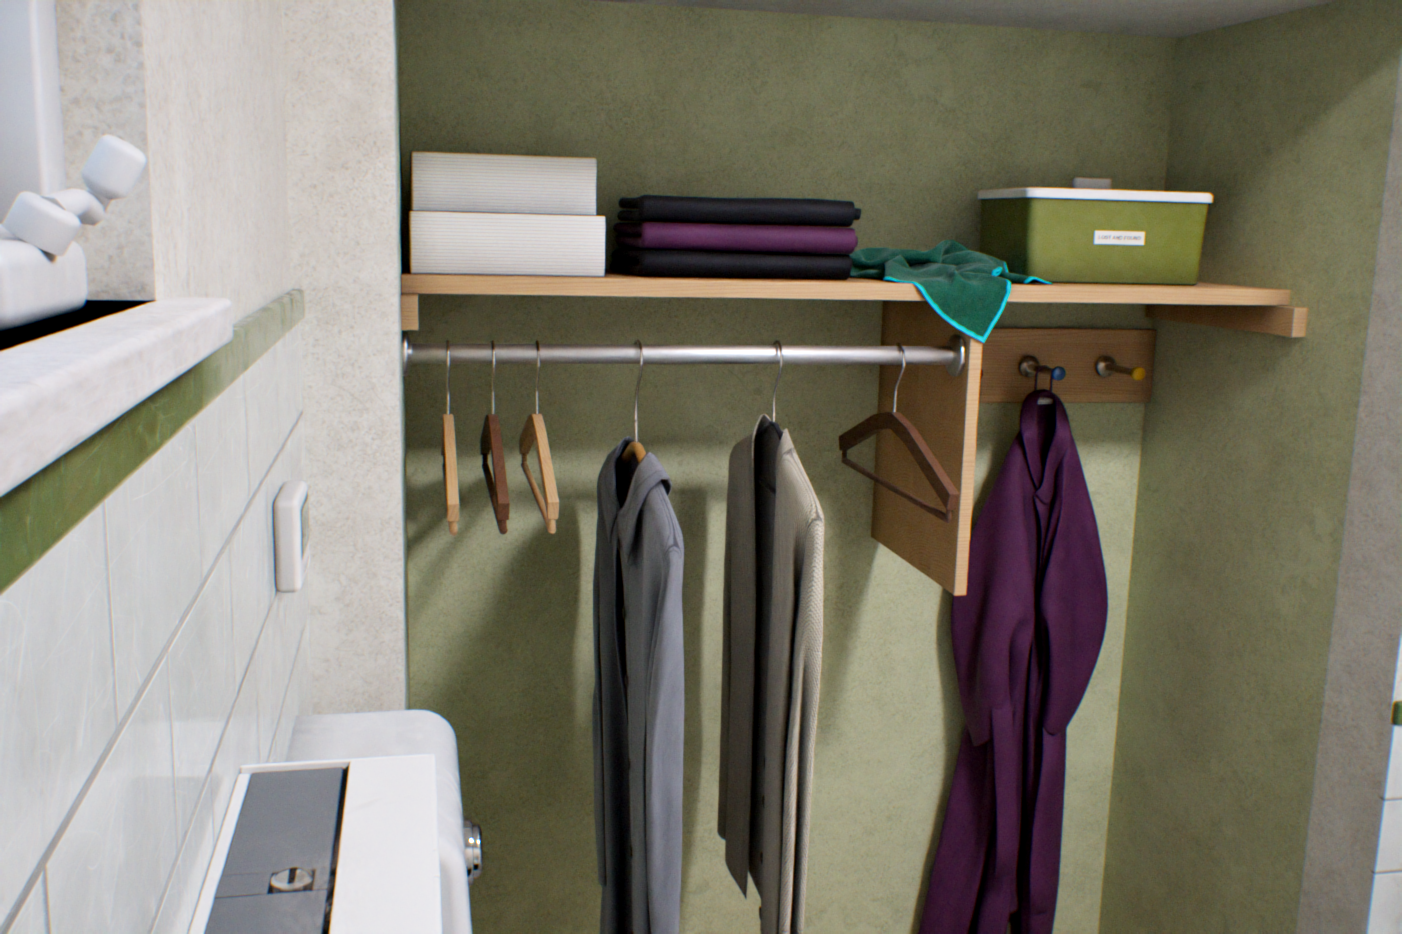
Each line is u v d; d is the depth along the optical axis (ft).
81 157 1.924
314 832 2.352
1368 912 5.470
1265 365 6.084
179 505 2.007
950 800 7.122
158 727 1.823
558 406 6.412
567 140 6.186
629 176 6.279
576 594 6.610
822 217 5.525
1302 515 5.844
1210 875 6.567
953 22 6.448
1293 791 5.931
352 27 4.007
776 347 5.551
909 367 6.317
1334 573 5.644
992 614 6.731
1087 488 6.790
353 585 4.326
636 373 6.465
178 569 1.991
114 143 1.646
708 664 6.834
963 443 5.704
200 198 2.407
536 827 6.797
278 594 3.383
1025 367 6.805
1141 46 6.713
